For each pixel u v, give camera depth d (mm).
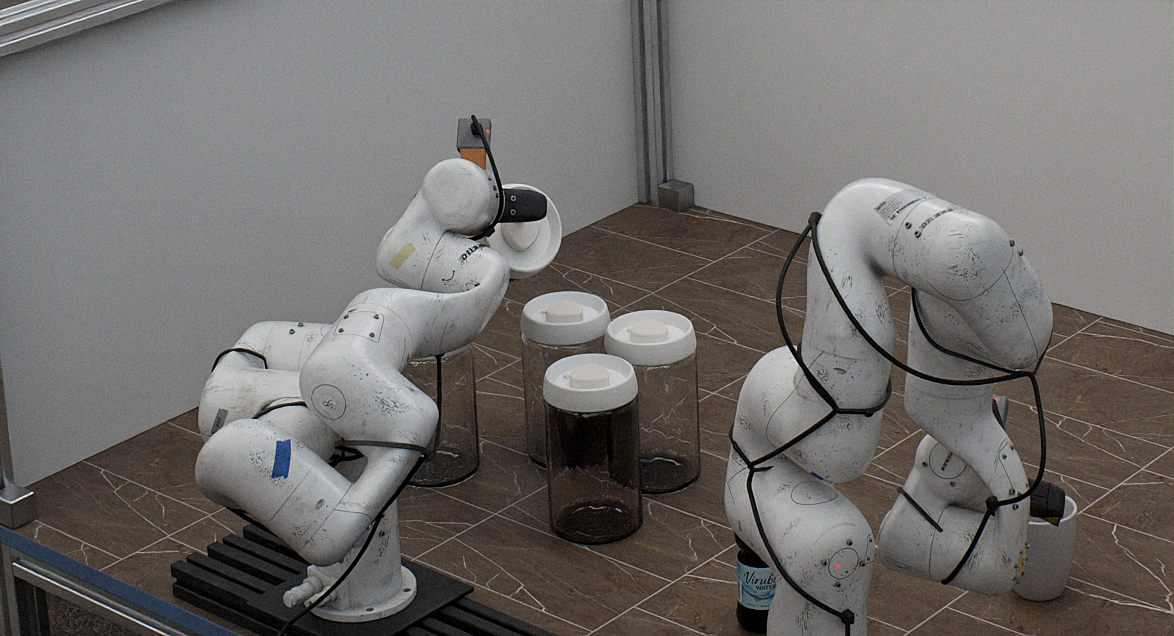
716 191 4345
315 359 2824
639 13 4309
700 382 3776
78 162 3552
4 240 3484
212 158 3721
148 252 3664
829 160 4179
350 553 3113
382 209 3978
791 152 4225
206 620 3237
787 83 4197
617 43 4306
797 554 2640
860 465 2645
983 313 2606
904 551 2794
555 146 4236
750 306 4006
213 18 3683
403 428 2810
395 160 3982
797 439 2636
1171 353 3796
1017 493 2748
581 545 3363
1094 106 3843
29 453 3569
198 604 3261
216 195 3737
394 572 3148
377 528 3115
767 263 4152
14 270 3503
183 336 3733
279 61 3783
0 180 3464
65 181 3541
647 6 4291
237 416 2974
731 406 3703
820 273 2626
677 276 4121
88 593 3418
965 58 3968
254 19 3737
